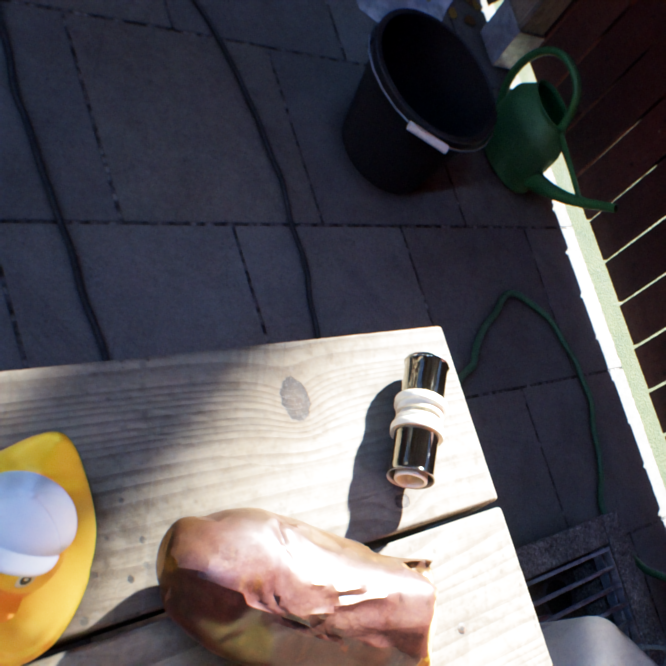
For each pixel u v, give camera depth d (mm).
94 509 340
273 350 419
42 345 1160
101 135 1319
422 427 430
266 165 1516
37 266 1190
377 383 456
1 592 254
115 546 341
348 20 1781
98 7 1387
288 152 1559
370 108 1527
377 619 350
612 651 914
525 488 1696
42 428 336
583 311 2012
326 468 418
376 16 1841
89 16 1372
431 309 1678
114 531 342
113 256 1269
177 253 1342
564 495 1766
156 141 1381
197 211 1391
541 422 1789
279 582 322
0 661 281
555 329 1902
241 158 1484
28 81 1267
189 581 308
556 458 1785
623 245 1982
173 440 370
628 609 1584
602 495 1823
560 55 1782
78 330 1200
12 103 1240
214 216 1410
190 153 1417
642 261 1941
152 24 1449
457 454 478
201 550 311
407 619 359
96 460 346
